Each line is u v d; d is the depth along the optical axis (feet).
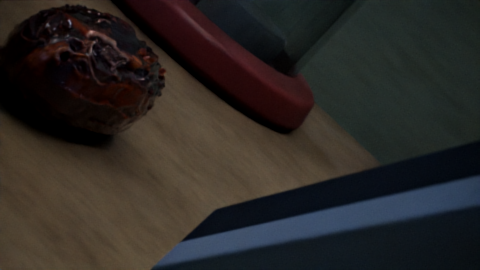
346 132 1.701
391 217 0.237
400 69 1.703
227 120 1.240
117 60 0.830
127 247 0.776
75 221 0.746
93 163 0.850
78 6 0.852
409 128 1.716
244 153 1.185
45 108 0.806
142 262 0.775
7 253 0.645
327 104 1.720
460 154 0.243
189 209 0.927
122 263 0.749
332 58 1.709
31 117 0.831
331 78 1.714
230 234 0.306
